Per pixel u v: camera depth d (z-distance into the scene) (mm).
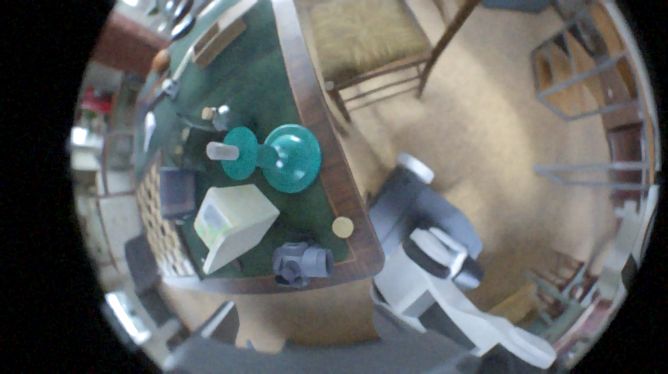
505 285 894
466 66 974
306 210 259
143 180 278
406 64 557
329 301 957
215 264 142
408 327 66
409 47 534
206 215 173
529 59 950
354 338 933
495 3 887
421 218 789
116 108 324
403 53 540
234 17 245
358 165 982
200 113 278
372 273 251
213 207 166
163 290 1057
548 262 869
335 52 542
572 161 894
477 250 765
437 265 319
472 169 950
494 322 145
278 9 280
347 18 553
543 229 895
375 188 973
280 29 276
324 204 258
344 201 257
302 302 964
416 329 63
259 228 214
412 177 756
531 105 939
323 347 854
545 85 873
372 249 252
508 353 100
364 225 255
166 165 282
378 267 251
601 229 789
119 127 384
